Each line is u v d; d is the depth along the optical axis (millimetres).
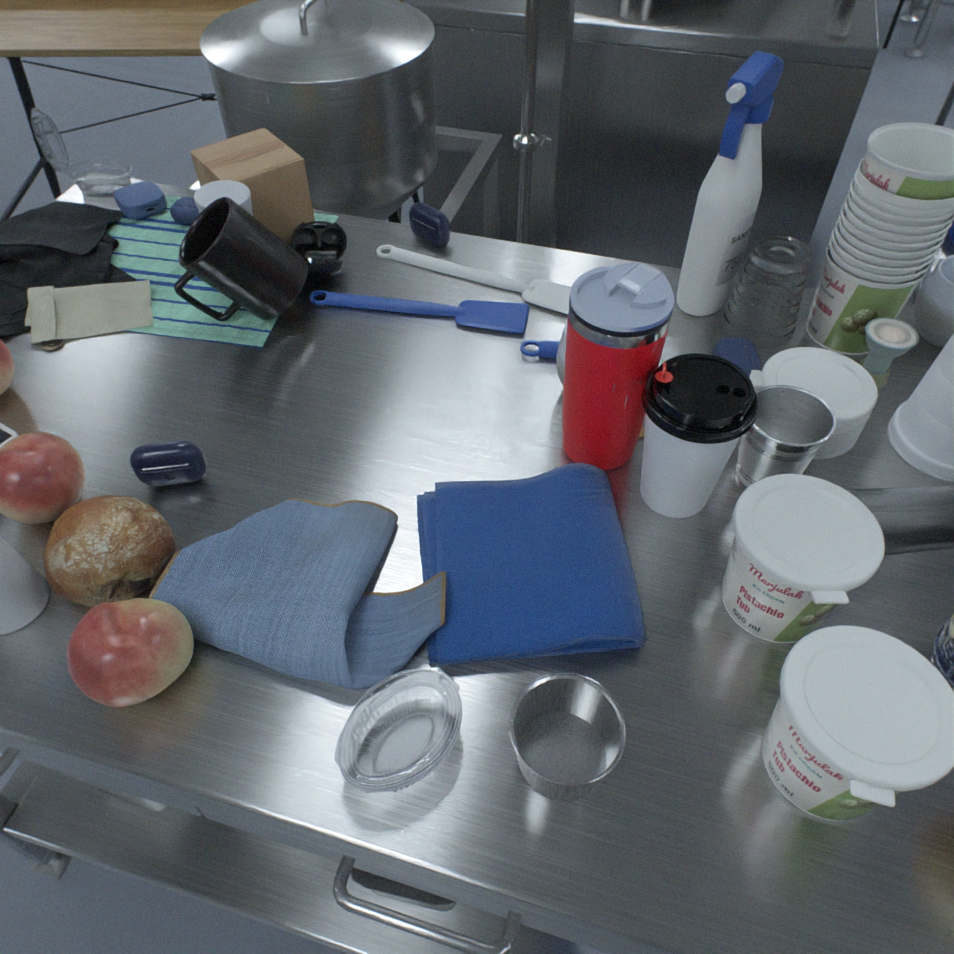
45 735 591
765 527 590
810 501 607
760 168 814
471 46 1745
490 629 626
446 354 879
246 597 651
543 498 700
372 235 1040
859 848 536
